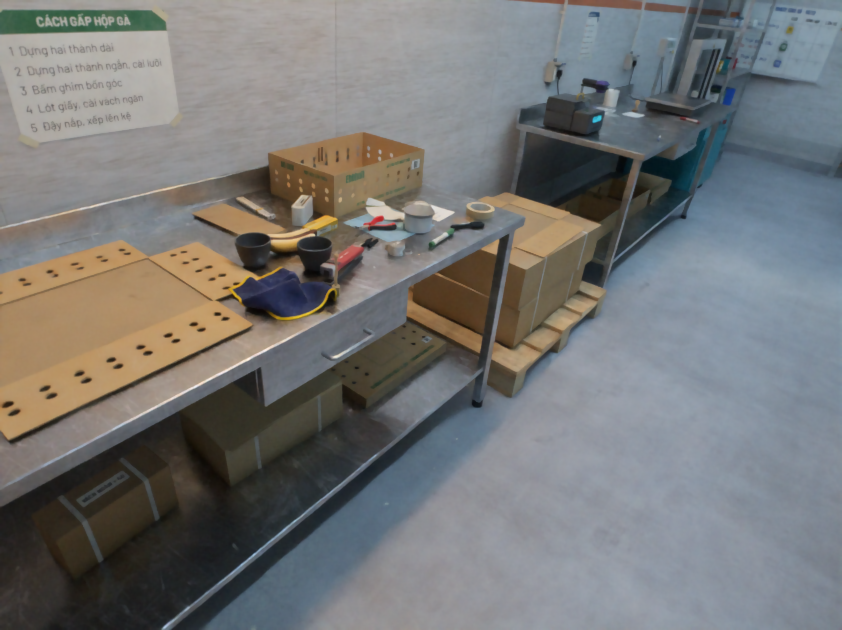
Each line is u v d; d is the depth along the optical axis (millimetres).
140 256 1348
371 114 2218
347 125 2136
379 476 1906
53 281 1215
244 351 1070
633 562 1696
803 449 2201
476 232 1674
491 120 2974
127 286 1231
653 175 4364
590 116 2877
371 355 2070
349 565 1609
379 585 1564
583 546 1731
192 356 1043
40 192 1373
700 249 3918
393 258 1474
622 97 4185
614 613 1549
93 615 1215
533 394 2361
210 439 1516
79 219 1399
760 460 2127
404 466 1954
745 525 1852
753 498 1958
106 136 1448
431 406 1918
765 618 1569
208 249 1411
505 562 1661
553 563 1671
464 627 1481
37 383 930
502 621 1504
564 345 2683
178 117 1583
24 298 1161
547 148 3687
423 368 2099
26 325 1074
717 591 1632
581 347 2704
